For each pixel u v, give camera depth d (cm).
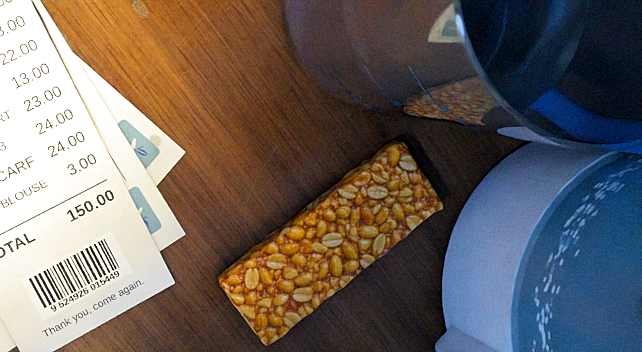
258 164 51.3
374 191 51.9
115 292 49.1
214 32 49.9
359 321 53.9
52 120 47.4
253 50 50.7
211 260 50.9
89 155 48.1
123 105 48.7
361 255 52.0
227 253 51.1
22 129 47.0
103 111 48.3
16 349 48.1
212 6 49.8
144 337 50.1
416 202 52.8
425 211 53.0
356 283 53.7
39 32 46.7
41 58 46.8
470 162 55.3
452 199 55.1
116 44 48.4
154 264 49.6
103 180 48.5
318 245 51.2
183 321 50.7
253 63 50.7
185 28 49.4
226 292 50.2
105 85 48.3
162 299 50.2
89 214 48.4
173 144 49.7
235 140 50.8
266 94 51.1
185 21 49.4
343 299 53.5
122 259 49.1
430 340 55.4
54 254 48.0
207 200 50.6
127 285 49.3
